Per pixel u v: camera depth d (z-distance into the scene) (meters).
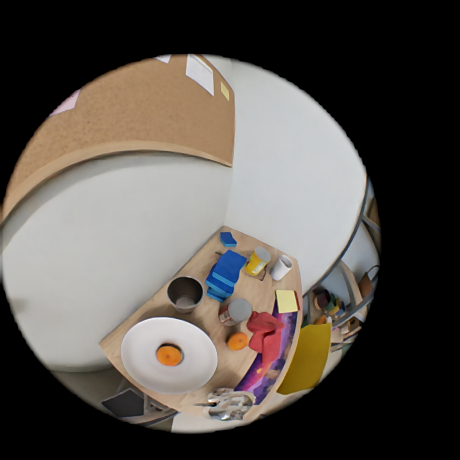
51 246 0.053
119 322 0.223
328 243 0.245
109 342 0.151
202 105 0.098
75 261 0.097
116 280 0.187
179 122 0.111
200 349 0.166
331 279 0.235
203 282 0.368
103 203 0.115
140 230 0.201
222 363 0.142
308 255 0.393
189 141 0.162
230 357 0.155
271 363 0.091
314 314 0.245
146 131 0.088
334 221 0.171
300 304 0.231
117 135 0.062
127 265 0.203
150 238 0.234
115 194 0.125
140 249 0.220
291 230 0.437
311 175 0.194
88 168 0.067
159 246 0.272
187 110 0.095
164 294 0.323
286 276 0.363
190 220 0.346
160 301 0.302
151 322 0.199
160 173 0.175
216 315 0.271
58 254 0.066
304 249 0.406
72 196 0.067
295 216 0.384
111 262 0.165
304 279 0.454
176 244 0.336
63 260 0.076
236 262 0.270
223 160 0.310
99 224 0.122
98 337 0.145
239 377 0.088
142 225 0.200
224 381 0.087
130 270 0.215
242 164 0.436
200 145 0.193
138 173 0.139
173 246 0.327
